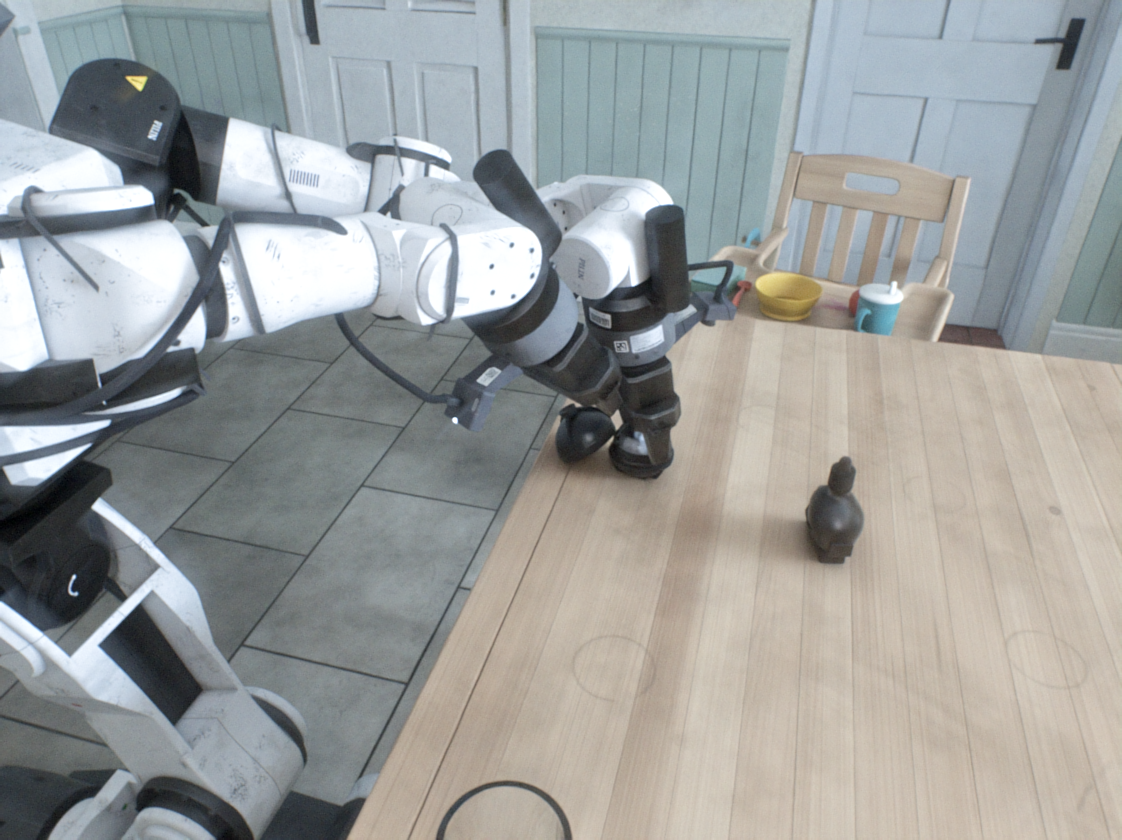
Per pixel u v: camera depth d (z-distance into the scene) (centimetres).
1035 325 302.8
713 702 71.6
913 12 277.5
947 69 282.3
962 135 292.7
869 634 77.9
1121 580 83.9
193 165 85.3
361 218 59.2
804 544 88.0
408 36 308.2
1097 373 117.3
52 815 122.1
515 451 257.5
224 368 297.9
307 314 57.2
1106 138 266.8
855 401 111.0
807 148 290.3
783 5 271.1
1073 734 69.1
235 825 93.5
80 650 84.9
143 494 239.5
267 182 86.0
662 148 304.1
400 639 195.8
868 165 194.6
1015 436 104.5
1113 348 298.1
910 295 173.4
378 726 176.4
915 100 290.9
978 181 299.0
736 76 285.1
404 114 324.2
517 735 68.8
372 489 242.0
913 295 173.4
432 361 302.7
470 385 73.6
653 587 82.8
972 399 111.6
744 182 302.8
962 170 298.5
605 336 83.2
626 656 75.6
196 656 97.3
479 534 226.2
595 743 68.2
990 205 302.0
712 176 304.7
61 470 78.0
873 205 197.1
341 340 315.4
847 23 282.9
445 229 59.4
